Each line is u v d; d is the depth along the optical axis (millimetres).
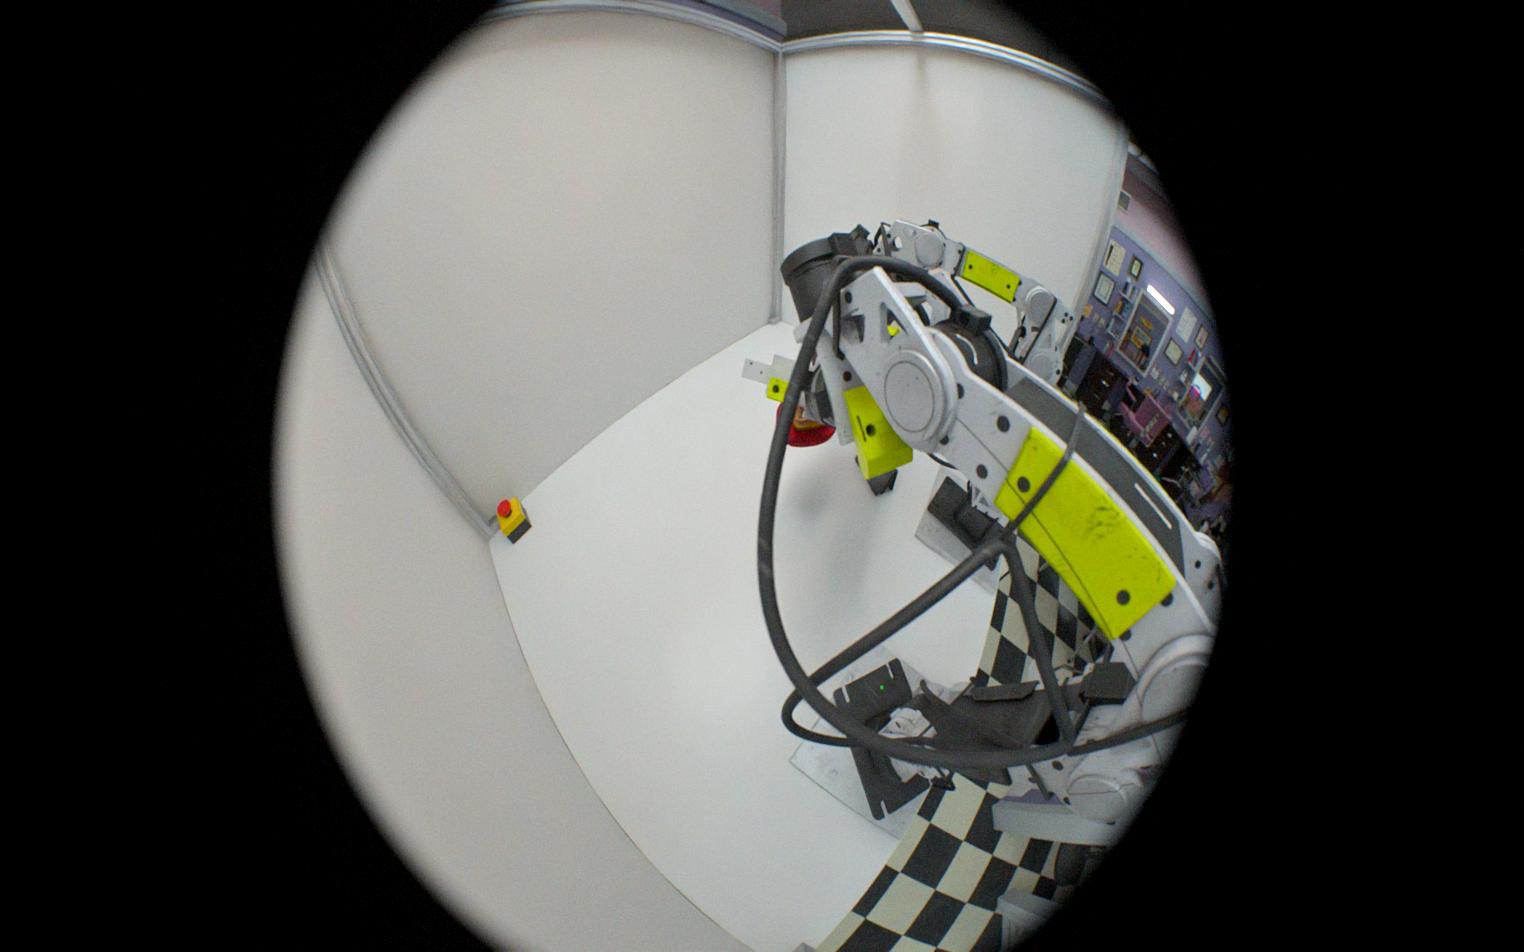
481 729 186
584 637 450
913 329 112
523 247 386
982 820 576
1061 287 398
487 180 249
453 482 444
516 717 267
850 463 692
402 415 286
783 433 124
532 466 633
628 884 164
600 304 601
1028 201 348
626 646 447
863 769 305
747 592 513
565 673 405
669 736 362
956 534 537
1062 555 70
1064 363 2085
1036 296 232
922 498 624
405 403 297
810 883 214
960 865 472
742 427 773
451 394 387
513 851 96
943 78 280
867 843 245
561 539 572
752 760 344
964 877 425
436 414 369
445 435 402
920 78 317
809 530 586
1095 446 69
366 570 122
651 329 760
